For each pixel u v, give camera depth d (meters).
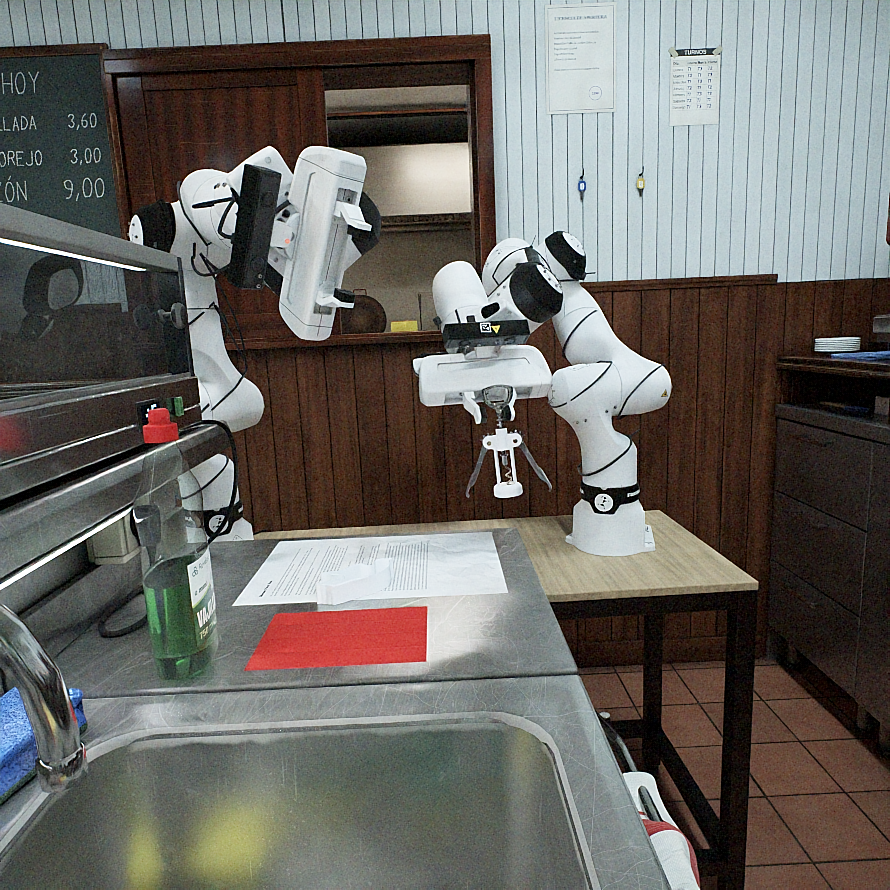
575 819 0.424
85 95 1.855
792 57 1.880
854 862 1.376
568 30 1.855
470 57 1.820
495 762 0.545
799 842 1.436
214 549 0.980
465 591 0.779
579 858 0.403
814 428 1.857
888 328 1.571
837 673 1.801
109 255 0.681
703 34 1.864
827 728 1.825
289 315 0.722
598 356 1.332
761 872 1.362
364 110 4.083
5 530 0.471
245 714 0.553
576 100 1.889
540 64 1.871
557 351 2.020
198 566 0.607
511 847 0.550
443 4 1.838
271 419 2.044
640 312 2.004
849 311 2.014
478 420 0.908
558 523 1.515
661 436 2.075
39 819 0.459
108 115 1.859
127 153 1.866
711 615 2.189
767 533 2.140
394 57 1.817
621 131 1.908
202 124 1.862
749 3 1.852
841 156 1.931
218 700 0.568
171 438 0.595
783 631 2.079
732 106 1.901
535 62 1.873
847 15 1.863
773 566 2.123
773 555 2.119
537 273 1.020
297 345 1.955
